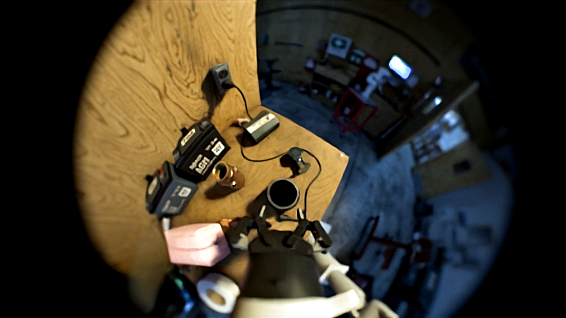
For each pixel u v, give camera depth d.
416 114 0.791
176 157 0.124
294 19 0.708
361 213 1.093
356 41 0.734
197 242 0.085
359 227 0.988
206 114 0.234
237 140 0.349
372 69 1.011
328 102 1.988
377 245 0.816
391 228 0.955
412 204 1.219
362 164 1.485
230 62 0.178
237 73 0.236
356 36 0.649
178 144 0.141
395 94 1.045
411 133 0.826
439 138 1.045
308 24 0.763
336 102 1.908
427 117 0.510
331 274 0.214
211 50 0.096
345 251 0.806
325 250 0.085
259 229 0.100
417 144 2.116
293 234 0.101
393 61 0.600
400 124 1.285
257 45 1.468
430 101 0.449
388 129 1.695
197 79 0.127
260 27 0.968
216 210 0.218
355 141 1.703
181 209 0.155
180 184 0.146
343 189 1.240
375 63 0.879
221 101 0.263
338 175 0.346
